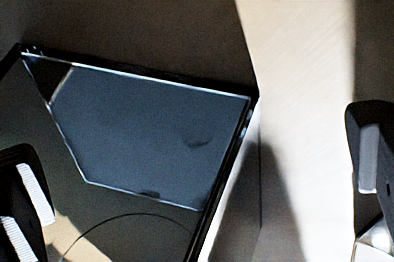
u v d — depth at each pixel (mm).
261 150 162
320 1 112
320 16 115
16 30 157
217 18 125
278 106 143
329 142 148
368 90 127
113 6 134
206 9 124
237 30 126
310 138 149
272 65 131
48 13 145
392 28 111
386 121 61
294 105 140
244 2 119
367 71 123
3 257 57
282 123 148
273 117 147
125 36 142
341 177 159
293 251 209
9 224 59
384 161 61
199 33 131
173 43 137
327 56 123
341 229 183
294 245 205
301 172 164
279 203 184
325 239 193
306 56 125
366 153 64
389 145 58
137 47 144
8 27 157
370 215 170
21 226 61
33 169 69
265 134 155
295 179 168
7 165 67
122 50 147
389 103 66
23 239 61
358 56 120
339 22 114
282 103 141
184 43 136
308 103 138
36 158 75
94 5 136
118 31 141
